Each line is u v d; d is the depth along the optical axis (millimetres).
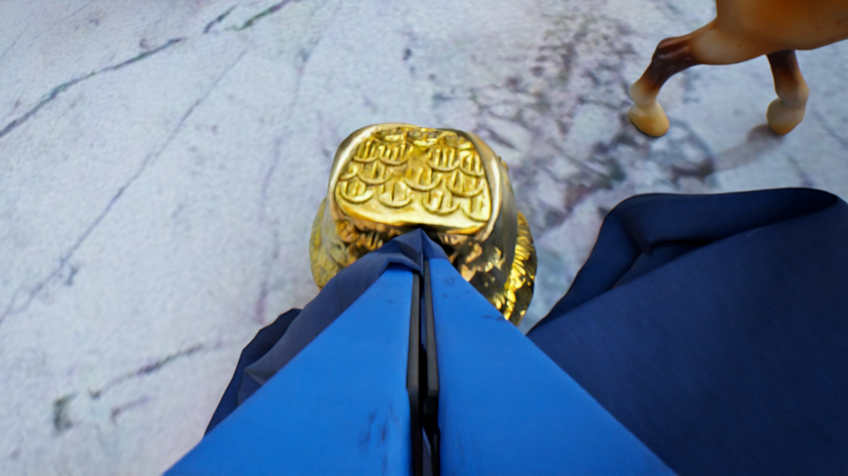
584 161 210
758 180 186
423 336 115
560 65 239
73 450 204
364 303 93
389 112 253
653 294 160
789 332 147
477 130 234
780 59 171
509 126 230
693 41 167
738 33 147
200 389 204
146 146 287
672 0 240
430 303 92
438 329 79
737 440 143
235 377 198
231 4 334
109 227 263
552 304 184
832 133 186
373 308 90
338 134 255
